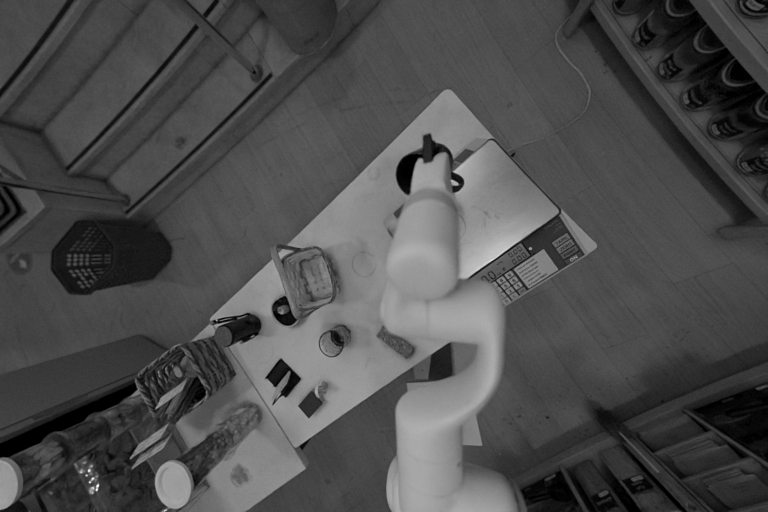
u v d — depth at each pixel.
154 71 1.612
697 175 1.280
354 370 0.897
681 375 1.347
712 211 1.277
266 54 1.613
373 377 0.880
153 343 2.252
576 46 1.360
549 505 1.359
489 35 1.453
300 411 0.966
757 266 1.258
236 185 1.955
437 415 0.317
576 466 1.337
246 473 1.048
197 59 1.629
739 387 1.170
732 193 1.259
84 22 1.545
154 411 0.977
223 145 1.871
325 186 1.766
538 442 1.529
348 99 1.681
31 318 2.624
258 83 1.642
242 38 1.647
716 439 1.101
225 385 1.050
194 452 0.799
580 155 1.379
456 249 0.263
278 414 0.992
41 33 1.546
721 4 0.918
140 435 1.064
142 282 2.267
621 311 1.382
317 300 0.887
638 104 1.314
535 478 1.389
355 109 1.673
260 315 0.985
